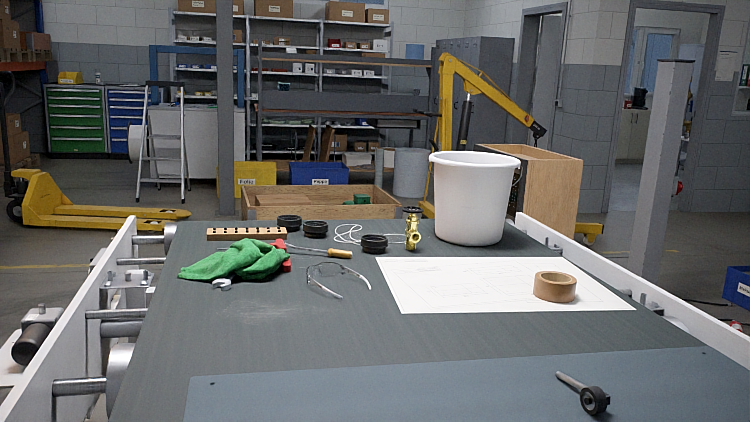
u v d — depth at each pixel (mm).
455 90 8453
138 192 5944
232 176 5544
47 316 1692
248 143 8612
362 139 9461
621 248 5138
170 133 6550
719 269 4693
